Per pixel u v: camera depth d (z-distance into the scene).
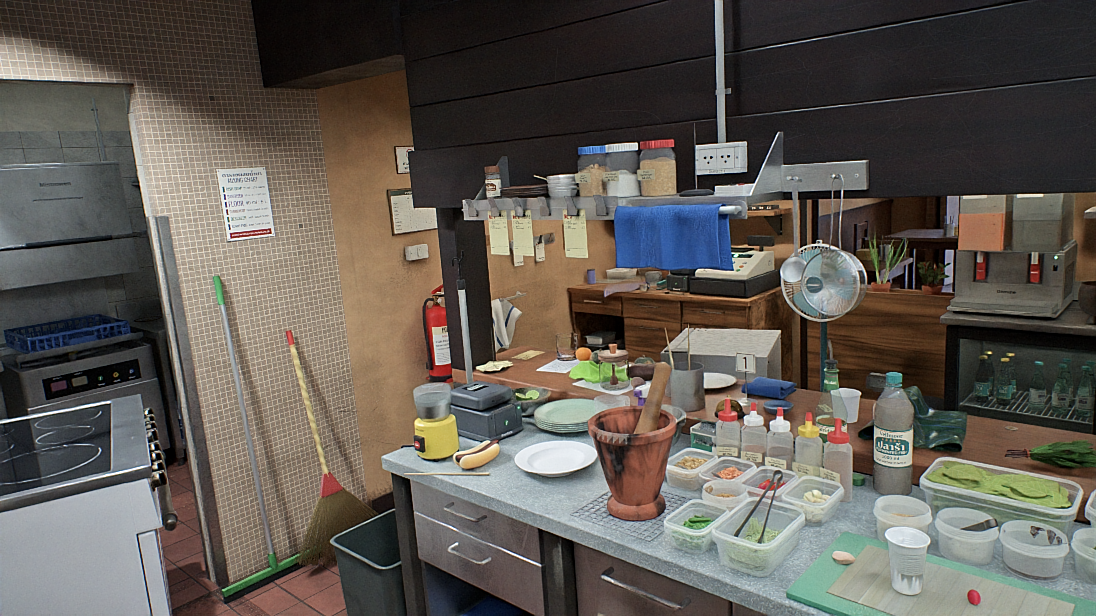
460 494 1.920
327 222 3.461
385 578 2.285
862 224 7.962
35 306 4.555
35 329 4.494
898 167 1.539
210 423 3.133
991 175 1.432
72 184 4.085
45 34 2.609
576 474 1.926
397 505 2.183
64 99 4.644
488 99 2.339
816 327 4.240
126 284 4.977
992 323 3.133
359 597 2.418
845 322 4.122
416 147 2.622
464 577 2.038
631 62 1.959
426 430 2.060
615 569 1.667
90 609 2.145
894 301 3.926
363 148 3.573
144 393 4.436
